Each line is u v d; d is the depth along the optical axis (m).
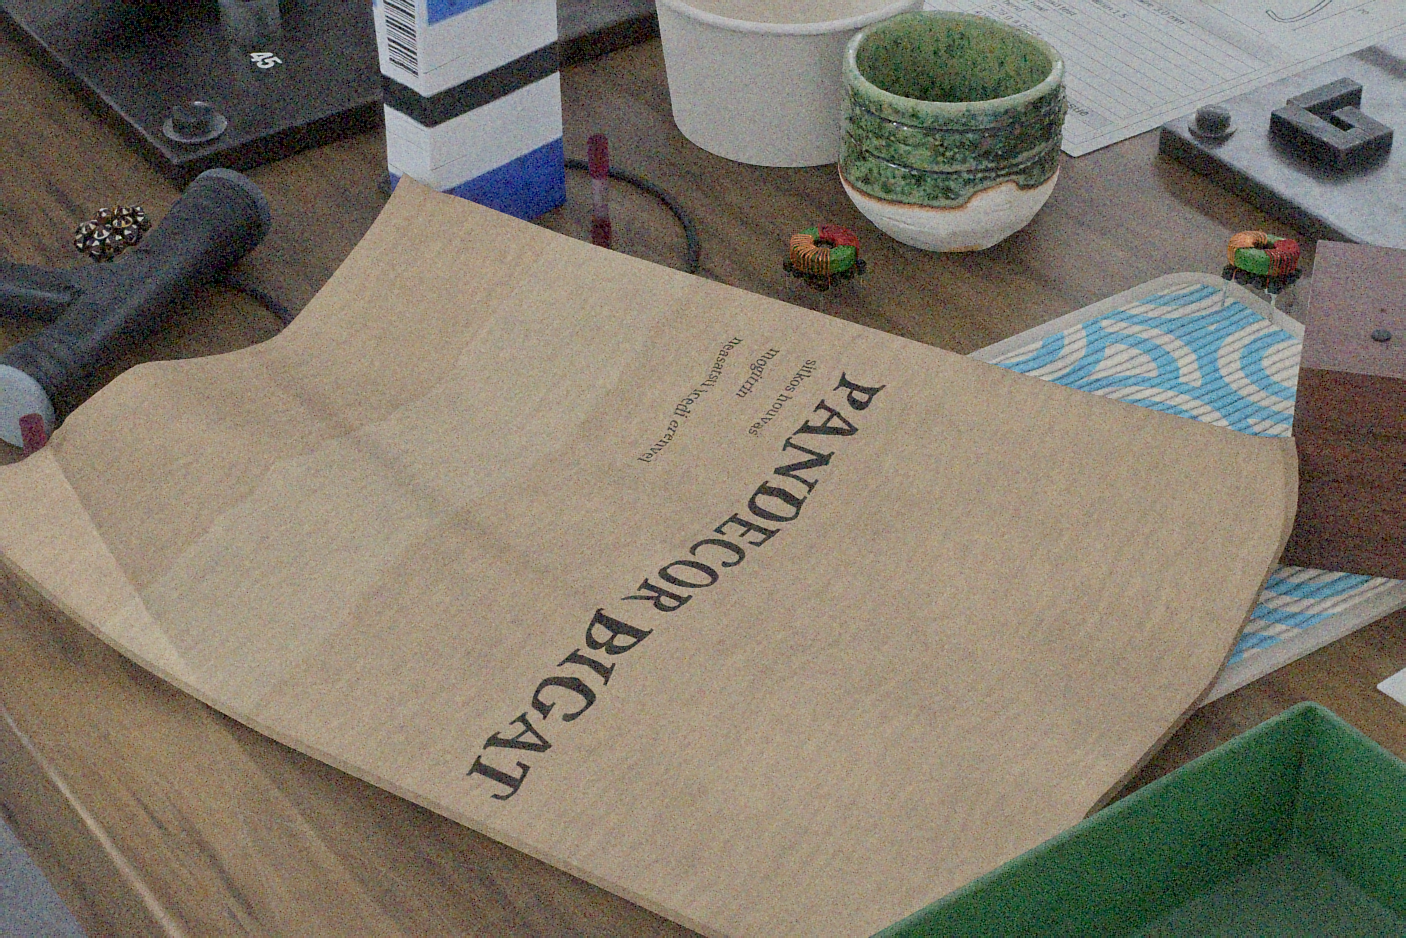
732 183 0.952
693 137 0.971
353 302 0.876
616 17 1.022
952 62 0.941
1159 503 0.769
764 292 0.898
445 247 0.885
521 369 0.849
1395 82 0.979
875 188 0.905
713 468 0.809
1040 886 0.635
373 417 0.830
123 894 0.701
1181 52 1.019
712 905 0.676
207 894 0.688
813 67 0.934
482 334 0.861
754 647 0.736
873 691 0.722
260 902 0.686
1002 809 0.687
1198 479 0.770
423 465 0.809
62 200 0.950
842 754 0.705
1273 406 0.840
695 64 0.948
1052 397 0.802
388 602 0.759
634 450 0.820
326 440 0.812
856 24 0.925
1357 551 0.771
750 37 0.929
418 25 0.867
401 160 0.905
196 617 0.756
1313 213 0.912
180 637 0.752
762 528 0.788
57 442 0.781
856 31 0.930
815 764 0.704
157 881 0.692
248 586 0.764
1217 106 0.956
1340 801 0.671
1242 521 0.758
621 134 0.980
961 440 0.799
